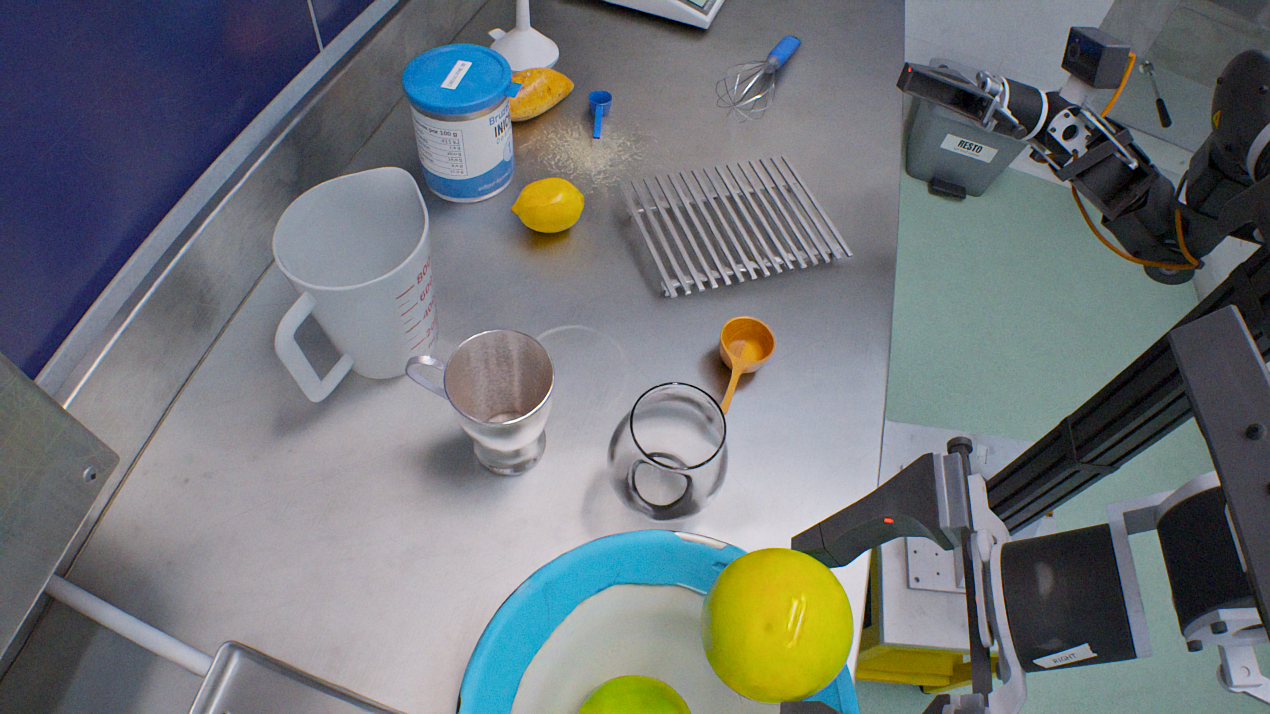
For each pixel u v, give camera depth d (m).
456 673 0.445
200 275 0.523
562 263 0.658
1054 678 1.328
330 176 0.677
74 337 0.444
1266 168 0.481
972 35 2.004
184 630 0.430
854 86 0.889
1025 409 1.722
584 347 0.607
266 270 0.612
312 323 0.588
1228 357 0.194
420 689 0.435
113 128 0.429
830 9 1.005
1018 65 2.032
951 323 1.858
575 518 0.519
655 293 0.650
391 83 0.738
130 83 0.432
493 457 0.517
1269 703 0.202
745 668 0.288
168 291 0.490
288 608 0.452
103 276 0.459
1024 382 1.772
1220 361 0.196
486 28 0.872
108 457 0.249
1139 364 0.641
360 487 0.511
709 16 0.903
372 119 0.723
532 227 0.652
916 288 1.916
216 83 0.521
